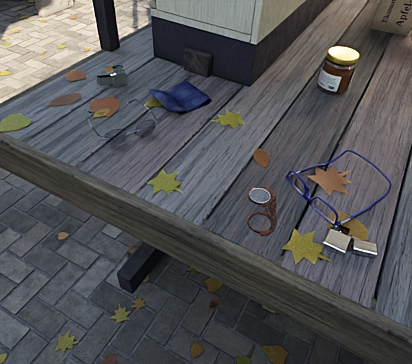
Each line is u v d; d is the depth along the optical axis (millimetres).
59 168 710
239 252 585
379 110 904
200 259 646
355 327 536
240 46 901
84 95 898
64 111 845
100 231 1861
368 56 1118
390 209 666
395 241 614
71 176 700
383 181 719
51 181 759
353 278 559
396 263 582
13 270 1678
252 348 1475
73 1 4136
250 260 576
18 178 2103
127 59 1043
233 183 710
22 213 1922
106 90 919
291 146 787
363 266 576
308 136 815
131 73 996
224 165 734
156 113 857
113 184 683
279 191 687
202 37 939
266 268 566
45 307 1559
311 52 1125
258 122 848
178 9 925
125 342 1469
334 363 1448
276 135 814
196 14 908
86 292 1617
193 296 1620
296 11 1069
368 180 719
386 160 766
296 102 916
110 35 1035
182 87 919
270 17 891
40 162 729
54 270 1688
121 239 1824
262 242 599
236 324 1542
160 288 1646
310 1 1166
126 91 921
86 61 1025
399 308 527
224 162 741
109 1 984
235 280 629
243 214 641
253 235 609
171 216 634
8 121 803
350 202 674
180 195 669
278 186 696
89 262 1723
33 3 4031
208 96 891
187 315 1557
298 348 1481
